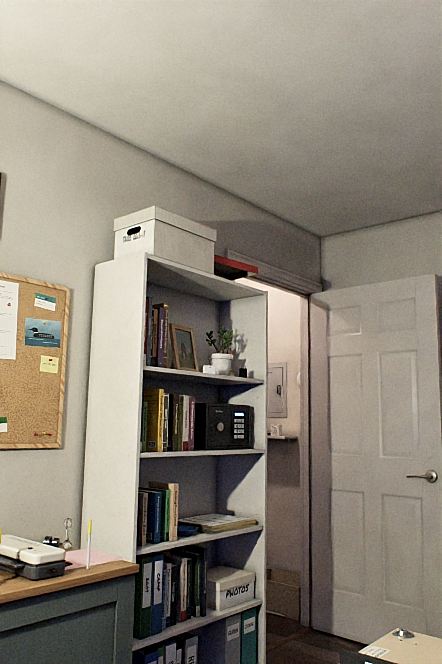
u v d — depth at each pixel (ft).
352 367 11.180
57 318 7.268
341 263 12.219
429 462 9.913
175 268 7.653
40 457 6.951
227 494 9.032
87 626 5.533
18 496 6.686
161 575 7.037
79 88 7.145
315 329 11.872
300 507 11.727
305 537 11.499
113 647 5.740
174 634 6.991
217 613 7.707
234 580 8.087
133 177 8.535
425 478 9.743
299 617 11.549
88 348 7.639
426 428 10.028
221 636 7.808
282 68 6.668
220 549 8.977
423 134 8.097
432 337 10.168
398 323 10.648
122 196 8.336
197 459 8.928
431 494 9.817
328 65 6.592
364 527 10.578
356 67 6.616
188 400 7.693
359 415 10.959
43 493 6.937
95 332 7.586
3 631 4.891
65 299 7.385
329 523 11.081
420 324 10.350
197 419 8.119
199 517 8.542
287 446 13.452
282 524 13.256
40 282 7.107
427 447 9.971
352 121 7.799
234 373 9.267
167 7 5.713
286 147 8.574
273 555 13.301
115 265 7.497
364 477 10.701
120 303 7.325
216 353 8.620
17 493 6.680
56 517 7.042
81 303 7.618
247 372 9.097
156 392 7.317
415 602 9.762
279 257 11.322
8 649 4.909
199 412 8.111
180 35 6.130
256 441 8.805
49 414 7.056
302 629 11.067
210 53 6.422
